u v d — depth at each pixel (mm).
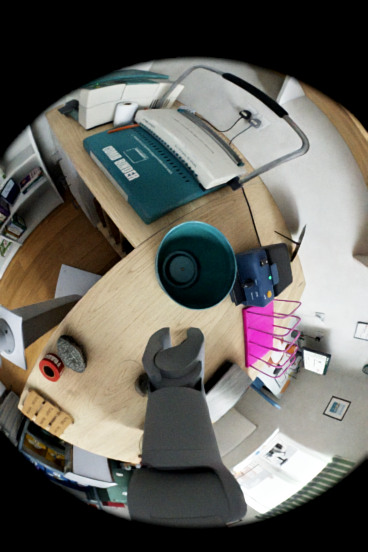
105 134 139
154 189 240
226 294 270
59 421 141
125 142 177
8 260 393
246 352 460
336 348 783
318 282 658
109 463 363
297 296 673
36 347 621
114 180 202
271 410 1157
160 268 284
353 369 648
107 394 252
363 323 446
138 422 289
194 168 249
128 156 194
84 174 182
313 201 388
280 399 1208
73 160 148
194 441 59
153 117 144
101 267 952
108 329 260
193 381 126
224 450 921
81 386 218
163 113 150
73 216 761
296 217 520
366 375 476
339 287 539
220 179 258
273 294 320
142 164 216
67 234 762
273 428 930
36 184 270
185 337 351
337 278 524
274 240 524
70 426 167
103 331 255
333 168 192
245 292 341
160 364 133
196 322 363
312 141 161
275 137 256
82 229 828
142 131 186
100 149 153
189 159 232
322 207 371
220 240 269
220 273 309
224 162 258
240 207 418
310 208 425
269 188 507
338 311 622
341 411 500
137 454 273
